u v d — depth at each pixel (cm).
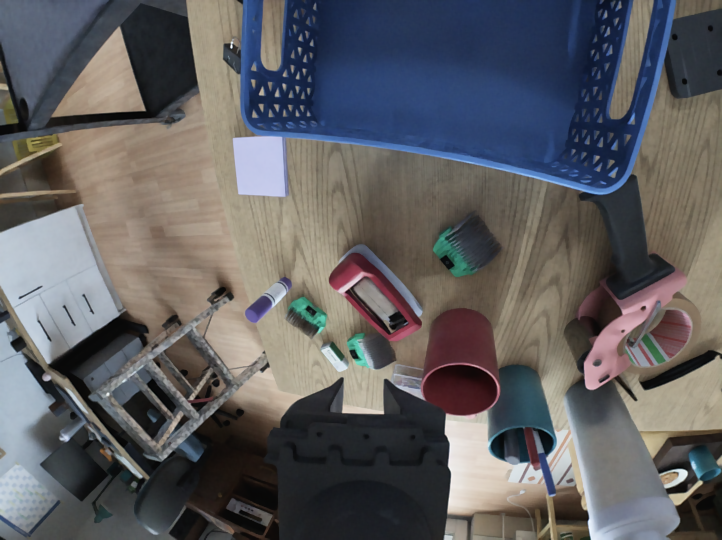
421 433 11.6
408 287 35.1
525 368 34.5
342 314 39.9
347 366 43.0
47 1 35.4
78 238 160.1
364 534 7.6
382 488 10.4
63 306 151.0
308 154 31.1
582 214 25.4
